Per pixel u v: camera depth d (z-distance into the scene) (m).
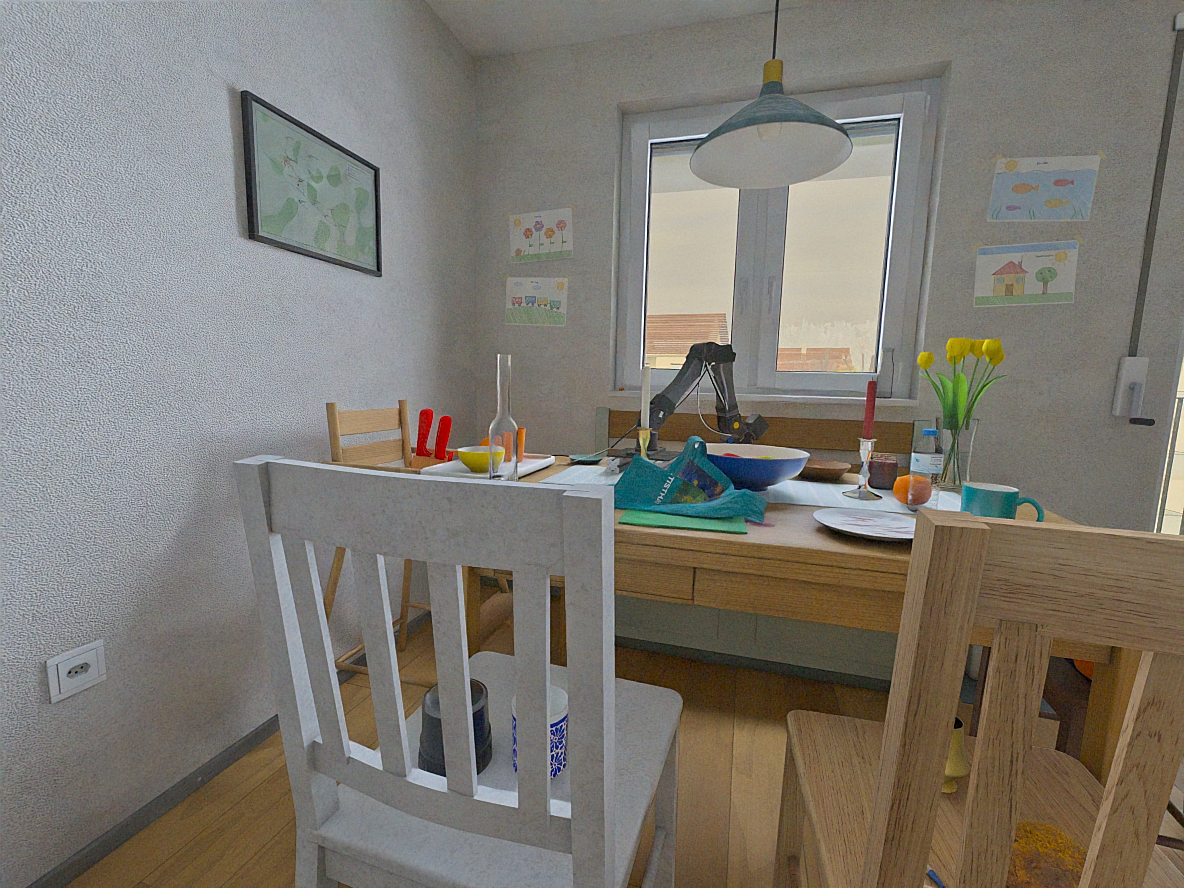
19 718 0.935
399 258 1.854
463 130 2.198
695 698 1.664
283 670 0.583
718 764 1.377
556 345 2.297
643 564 0.971
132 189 1.054
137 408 1.086
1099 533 0.340
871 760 0.772
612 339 2.260
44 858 0.982
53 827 0.992
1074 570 0.346
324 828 0.632
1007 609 0.362
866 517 1.004
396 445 1.649
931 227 1.888
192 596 1.219
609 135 2.129
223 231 1.239
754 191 2.074
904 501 1.150
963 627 0.368
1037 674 0.364
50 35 0.920
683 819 1.200
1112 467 1.784
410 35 1.839
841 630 1.709
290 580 0.546
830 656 1.728
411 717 0.842
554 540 0.440
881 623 0.870
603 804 0.480
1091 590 0.344
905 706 0.392
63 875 1.002
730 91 2.006
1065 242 1.749
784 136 1.224
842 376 2.061
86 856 1.036
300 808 0.632
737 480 1.224
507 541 0.449
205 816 1.174
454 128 2.134
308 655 0.566
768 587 0.915
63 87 0.942
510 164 2.261
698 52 2.000
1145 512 1.773
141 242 1.075
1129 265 1.710
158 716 1.163
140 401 1.091
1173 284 1.684
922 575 0.374
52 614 0.971
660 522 0.948
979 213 1.808
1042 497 1.851
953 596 0.365
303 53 1.422
